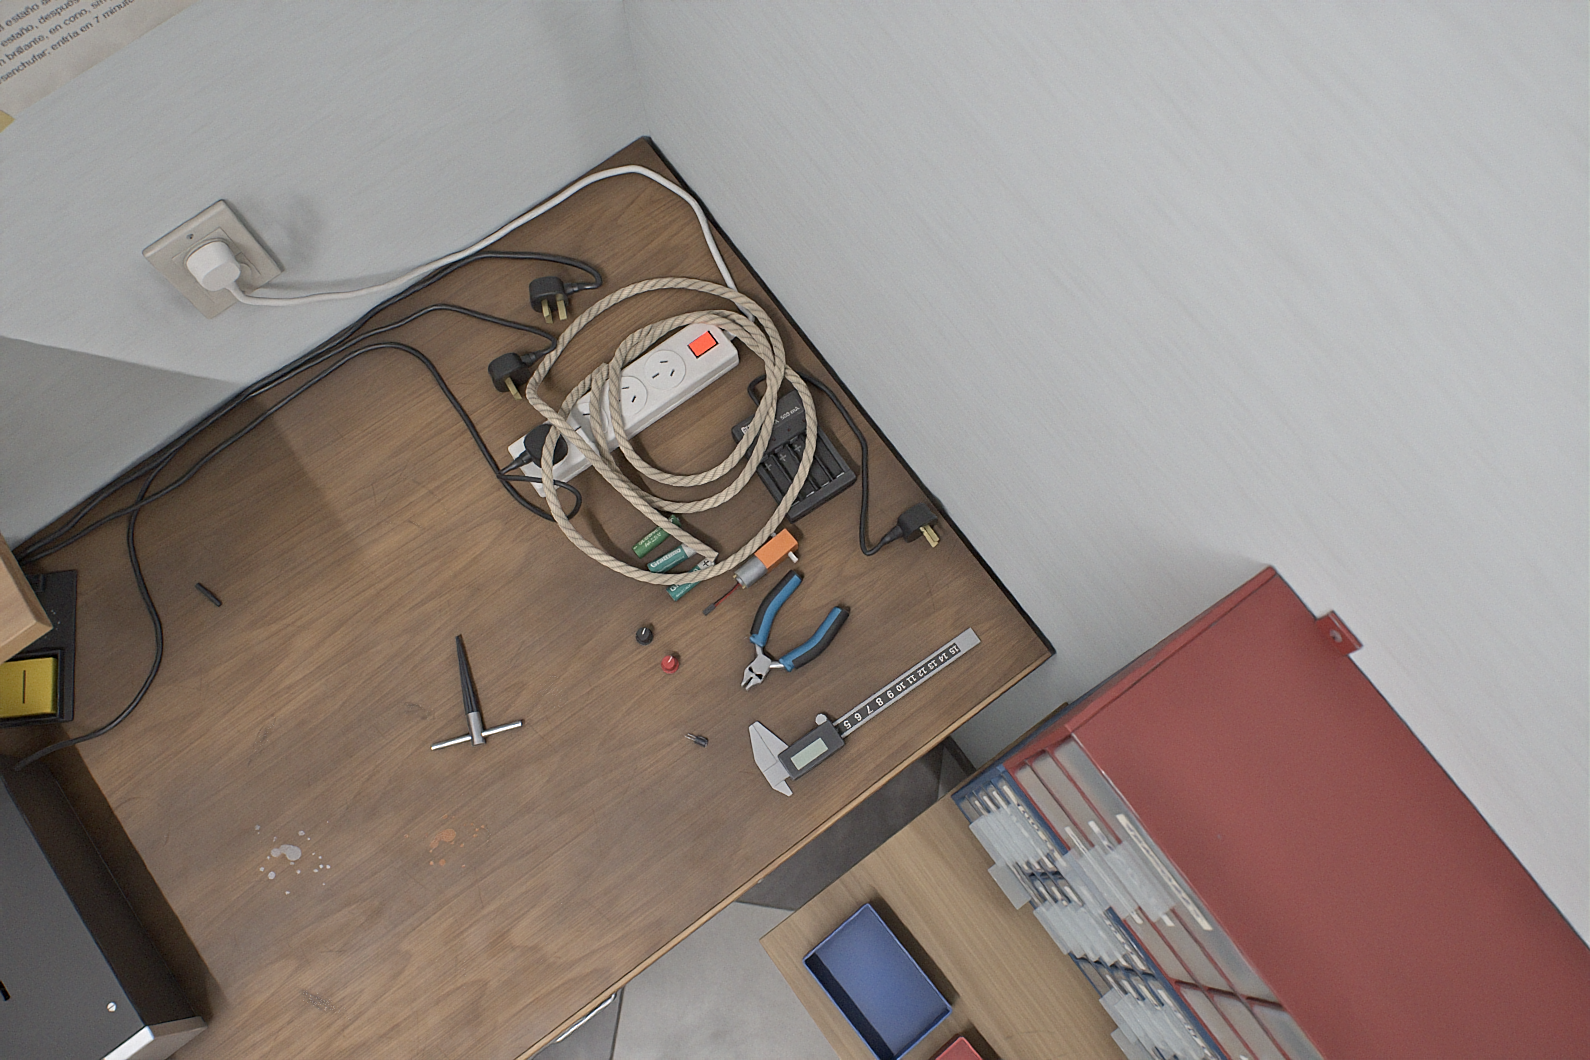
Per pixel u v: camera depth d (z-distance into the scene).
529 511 1.226
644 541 1.204
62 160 0.889
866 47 0.775
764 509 1.226
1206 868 0.687
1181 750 0.703
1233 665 0.714
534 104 1.179
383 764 1.166
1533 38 0.378
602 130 1.280
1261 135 0.515
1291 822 0.693
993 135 0.705
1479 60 0.400
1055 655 1.221
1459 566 0.577
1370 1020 0.667
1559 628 0.540
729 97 1.049
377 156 1.102
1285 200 0.527
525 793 1.159
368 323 1.275
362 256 1.202
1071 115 0.626
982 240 0.799
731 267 1.291
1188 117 0.548
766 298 1.282
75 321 1.029
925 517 1.188
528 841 1.148
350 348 1.269
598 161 1.320
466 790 1.160
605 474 1.188
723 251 1.295
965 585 1.207
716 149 1.168
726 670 1.187
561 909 1.133
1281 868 0.687
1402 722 0.706
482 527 1.222
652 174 1.310
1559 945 0.676
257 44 0.919
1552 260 0.424
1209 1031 0.879
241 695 1.182
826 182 0.974
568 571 1.211
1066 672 1.224
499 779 1.162
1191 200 0.583
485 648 1.192
